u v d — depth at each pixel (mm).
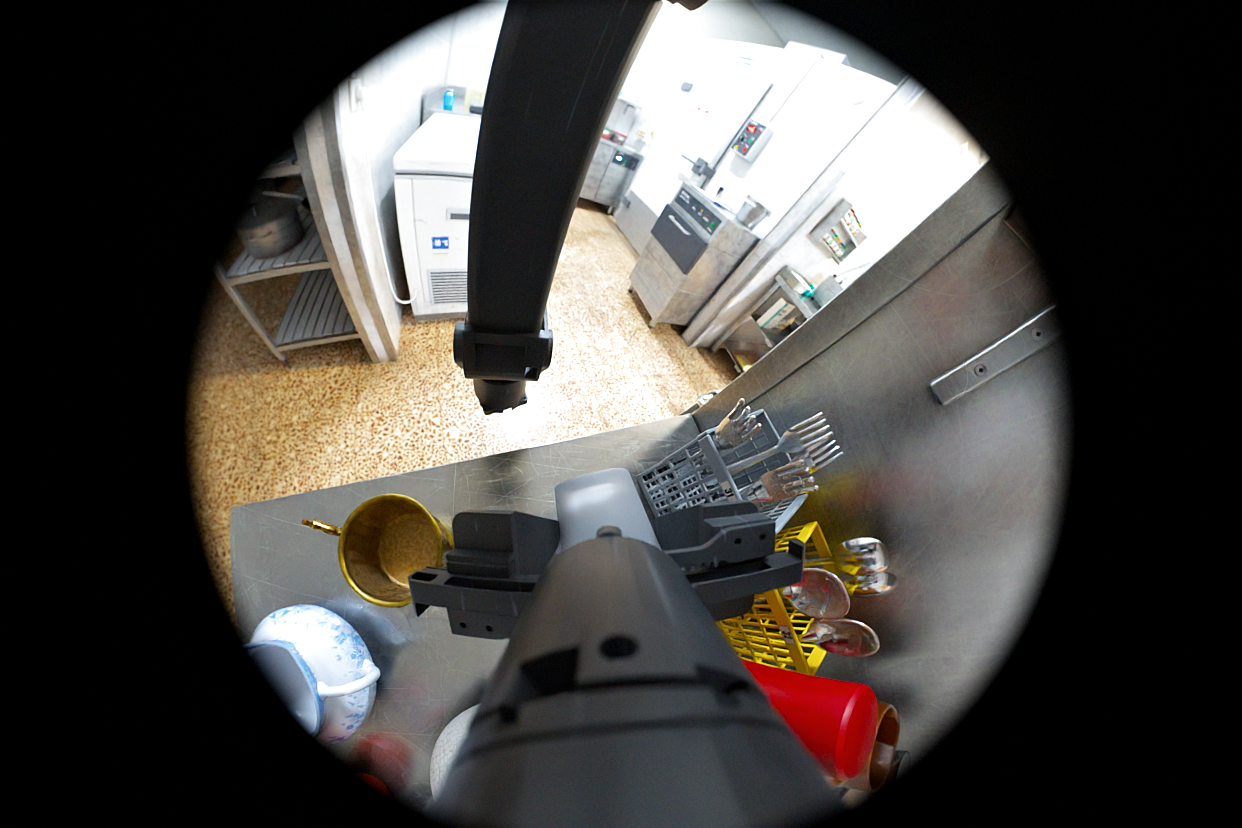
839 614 124
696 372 1961
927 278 138
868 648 117
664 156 1890
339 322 796
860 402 216
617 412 1453
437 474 221
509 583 88
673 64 1448
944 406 147
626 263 2338
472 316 143
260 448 536
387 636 136
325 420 738
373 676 89
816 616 141
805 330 247
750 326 2130
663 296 1711
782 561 95
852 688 79
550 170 84
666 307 1737
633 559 65
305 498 144
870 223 1202
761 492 194
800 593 163
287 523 126
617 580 52
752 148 1246
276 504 126
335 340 781
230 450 446
